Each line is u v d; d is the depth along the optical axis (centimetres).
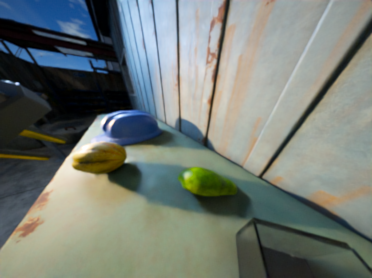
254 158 23.3
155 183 21.1
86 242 12.4
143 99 102.4
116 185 20.3
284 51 15.0
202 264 11.1
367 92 11.0
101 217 15.0
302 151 16.7
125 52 102.3
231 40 20.3
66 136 195.4
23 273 10.2
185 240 12.9
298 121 15.7
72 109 501.9
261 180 22.7
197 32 26.3
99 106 571.5
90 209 16.0
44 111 9.6
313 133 15.1
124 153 24.1
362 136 12.0
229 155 30.2
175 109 48.8
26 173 126.3
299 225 14.8
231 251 12.1
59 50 374.4
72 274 10.2
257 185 21.4
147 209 16.2
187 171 19.5
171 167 25.9
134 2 51.2
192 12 25.7
